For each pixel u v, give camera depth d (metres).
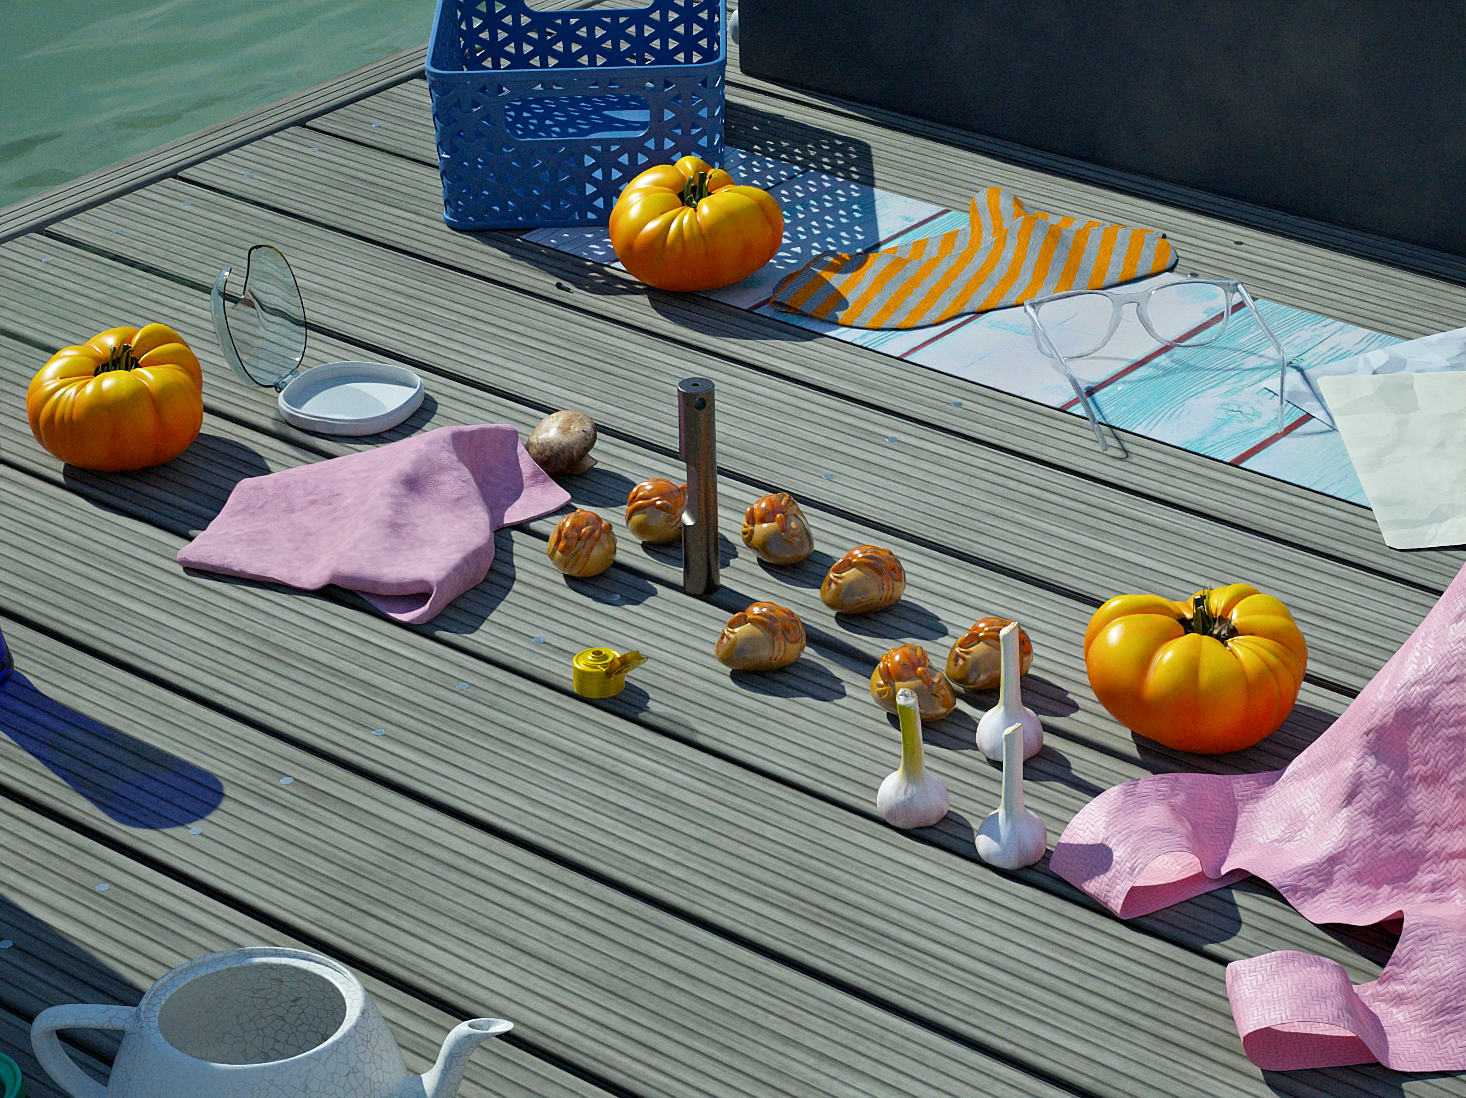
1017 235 2.469
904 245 2.497
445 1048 1.576
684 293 2.445
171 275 2.495
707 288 2.423
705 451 2.035
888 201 2.571
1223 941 1.759
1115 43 2.577
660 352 2.363
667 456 2.244
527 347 2.375
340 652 2.025
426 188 2.617
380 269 2.491
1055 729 1.943
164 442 2.194
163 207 2.597
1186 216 2.540
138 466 2.206
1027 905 1.789
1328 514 2.145
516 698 1.977
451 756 1.925
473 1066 1.684
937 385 2.311
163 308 2.442
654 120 2.504
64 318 2.432
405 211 2.581
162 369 2.212
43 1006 1.734
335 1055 1.559
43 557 2.132
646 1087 1.666
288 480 2.171
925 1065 1.676
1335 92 2.479
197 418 2.209
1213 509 2.154
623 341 2.379
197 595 2.087
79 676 2.009
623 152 2.517
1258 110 2.523
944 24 2.665
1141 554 2.106
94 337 2.252
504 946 1.768
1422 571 2.081
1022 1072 1.670
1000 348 2.352
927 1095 1.656
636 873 1.822
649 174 2.450
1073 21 2.592
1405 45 2.431
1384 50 2.443
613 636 2.036
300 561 2.105
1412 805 1.795
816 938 1.768
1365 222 2.503
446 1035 1.706
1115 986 1.727
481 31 2.748
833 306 2.404
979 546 2.119
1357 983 1.726
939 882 1.809
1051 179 2.604
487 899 1.805
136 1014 1.583
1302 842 1.811
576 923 1.785
